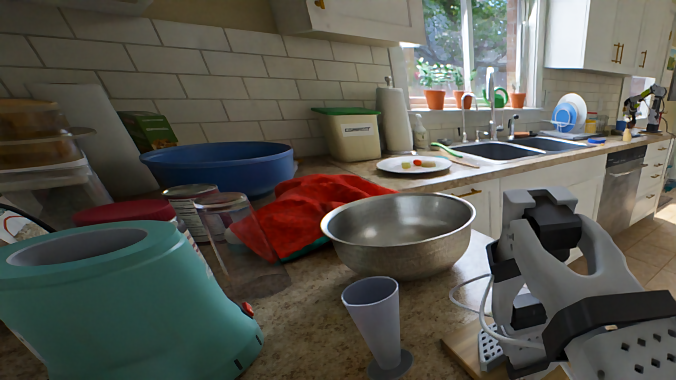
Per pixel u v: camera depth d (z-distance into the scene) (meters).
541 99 2.193
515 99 1.994
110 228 0.304
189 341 0.311
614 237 2.760
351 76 1.295
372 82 1.363
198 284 0.317
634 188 2.480
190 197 0.567
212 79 1.012
